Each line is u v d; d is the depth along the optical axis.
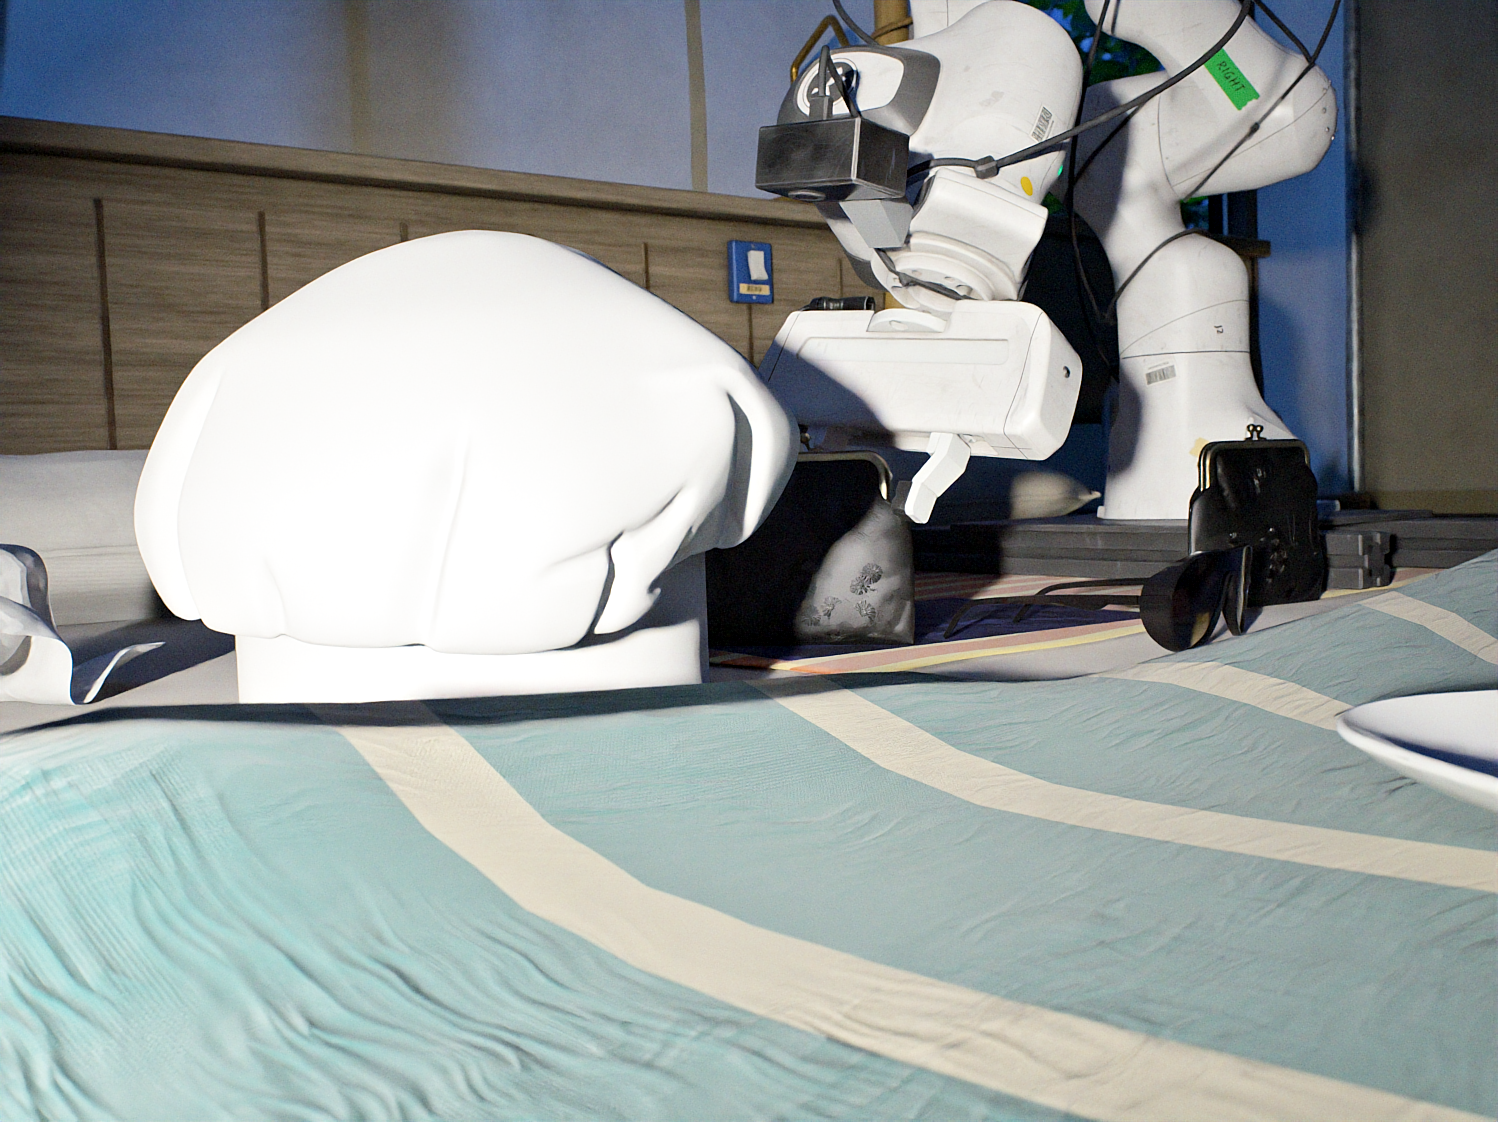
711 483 0.525
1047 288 2.438
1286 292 3.019
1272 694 0.541
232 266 1.596
